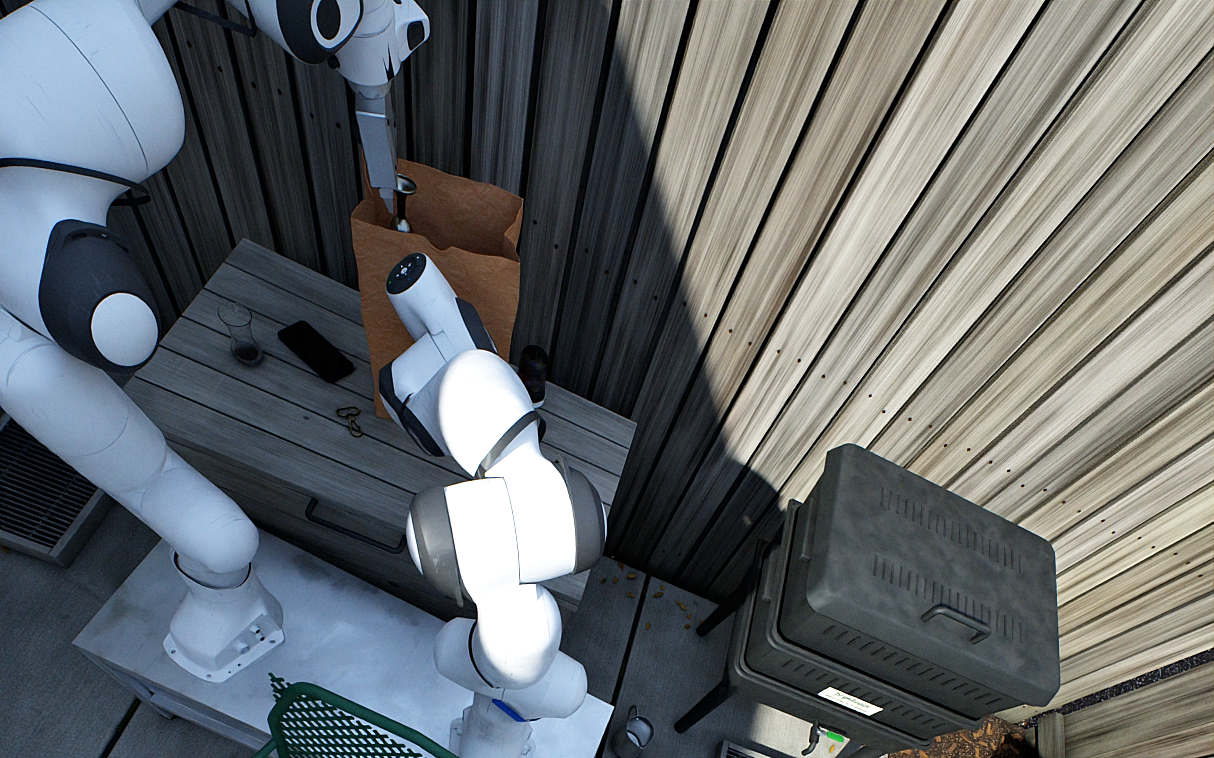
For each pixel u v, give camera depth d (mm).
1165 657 1730
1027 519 1448
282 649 1184
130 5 516
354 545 1256
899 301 1111
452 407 587
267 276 1210
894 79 865
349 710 698
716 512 1700
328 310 1231
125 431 692
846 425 1353
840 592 1096
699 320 1231
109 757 1368
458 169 1103
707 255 1124
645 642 1867
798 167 978
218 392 1104
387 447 1170
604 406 1471
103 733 1379
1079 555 1497
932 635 1130
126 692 1417
